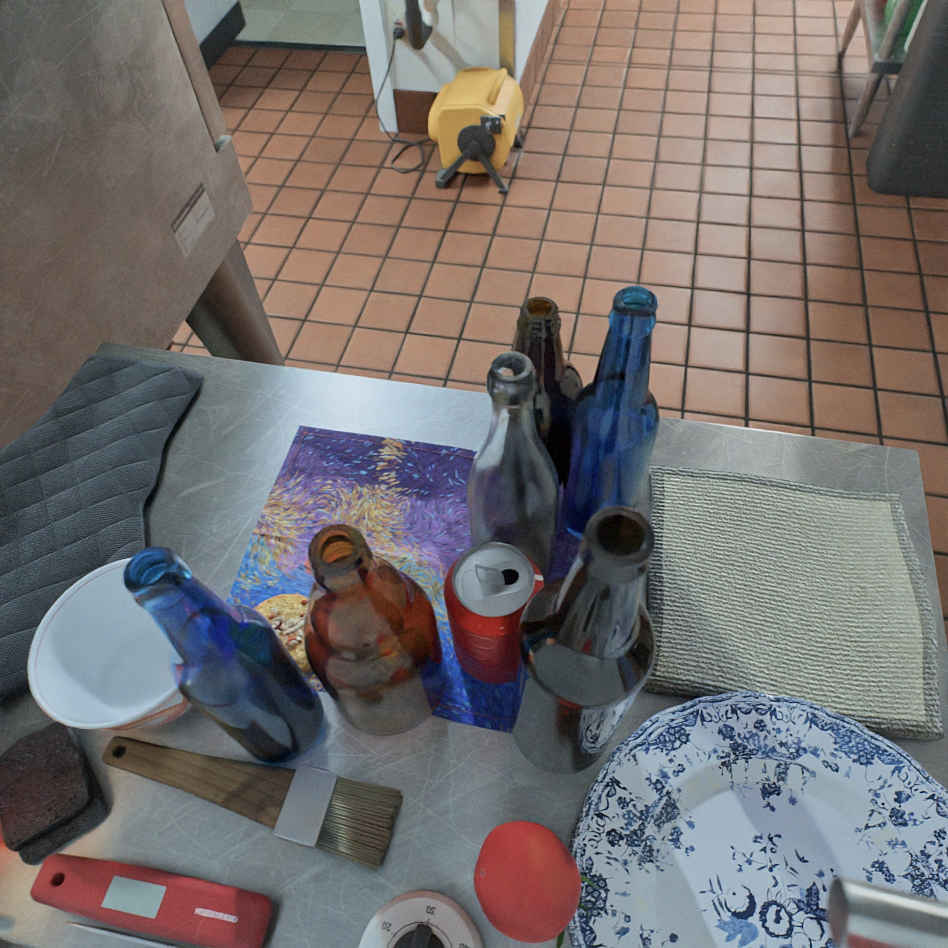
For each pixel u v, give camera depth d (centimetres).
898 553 56.7
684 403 183.8
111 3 89.8
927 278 204.1
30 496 64.4
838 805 47.0
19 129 79.4
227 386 72.7
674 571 56.9
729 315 200.5
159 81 100.3
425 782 50.2
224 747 52.4
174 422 69.5
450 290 213.2
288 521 63.0
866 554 57.0
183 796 50.6
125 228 97.9
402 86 250.5
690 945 43.4
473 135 226.8
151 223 103.0
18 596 58.6
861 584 55.8
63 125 85.2
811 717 48.9
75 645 52.6
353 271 220.7
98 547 61.0
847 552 57.4
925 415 177.0
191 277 114.3
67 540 61.6
